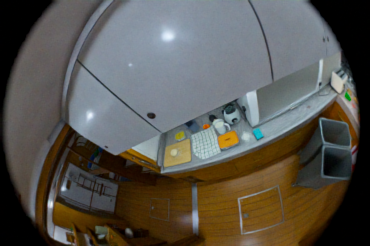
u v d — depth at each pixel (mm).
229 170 1128
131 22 166
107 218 1464
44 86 123
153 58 257
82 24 108
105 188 2506
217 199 1315
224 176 1359
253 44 200
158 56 253
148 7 139
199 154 984
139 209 1962
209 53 245
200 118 1270
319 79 275
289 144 750
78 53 187
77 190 1648
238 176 1350
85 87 297
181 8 148
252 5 103
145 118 440
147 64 269
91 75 266
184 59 262
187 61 267
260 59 231
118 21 154
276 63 224
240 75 287
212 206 1282
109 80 295
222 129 890
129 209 2113
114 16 137
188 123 1299
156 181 2248
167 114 424
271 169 1069
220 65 270
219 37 205
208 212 1246
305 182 431
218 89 334
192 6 142
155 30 194
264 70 256
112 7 111
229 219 1001
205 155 941
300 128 539
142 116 431
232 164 965
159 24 182
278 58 207
